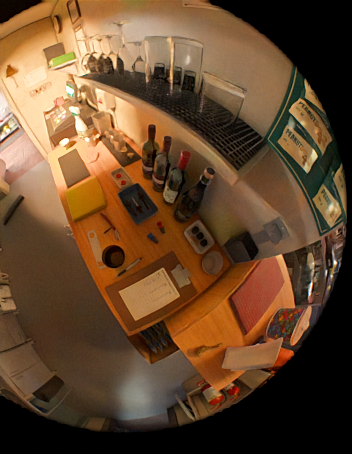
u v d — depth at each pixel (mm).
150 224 609
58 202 1812
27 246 1589
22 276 1415
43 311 1218
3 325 762
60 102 1135
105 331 1111
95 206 645
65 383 658
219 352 221
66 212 675
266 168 198
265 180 215
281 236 195
